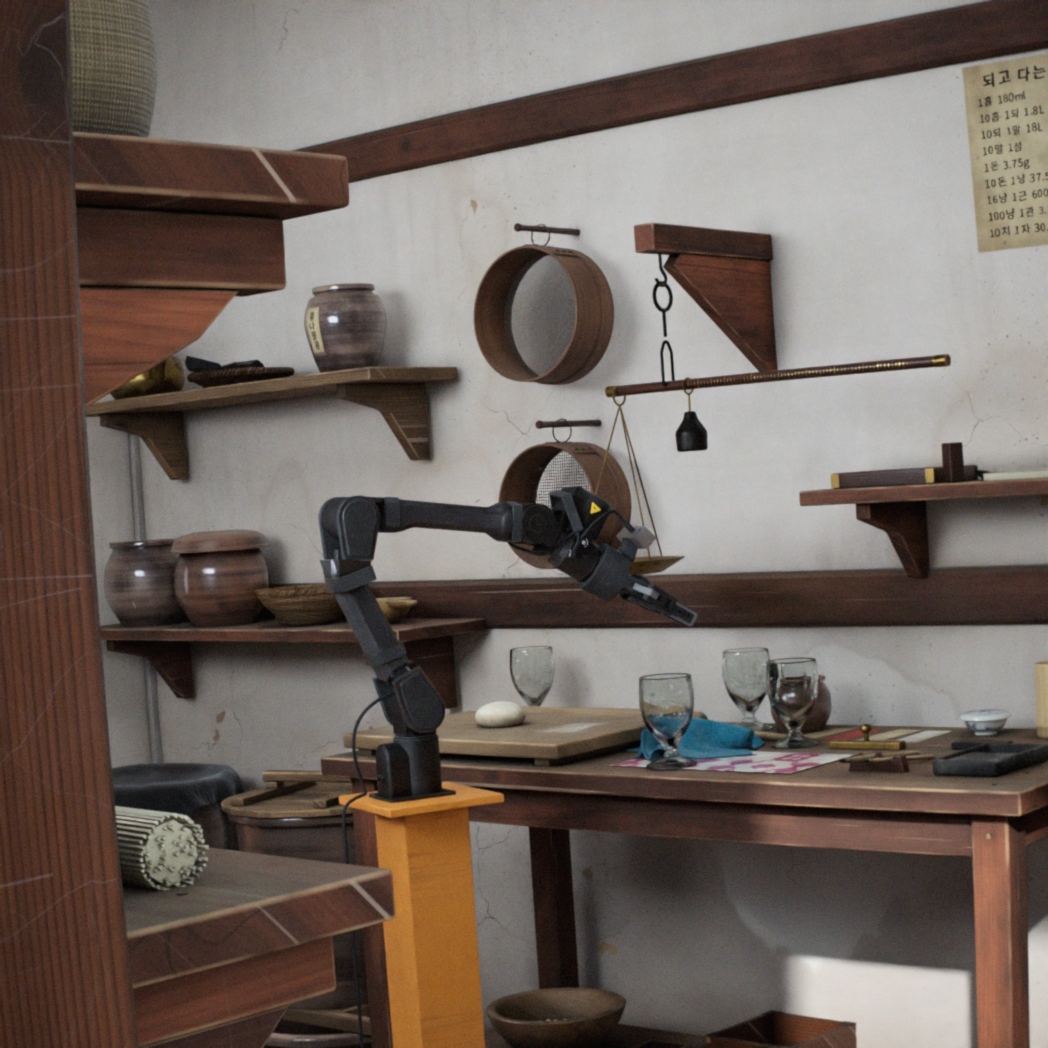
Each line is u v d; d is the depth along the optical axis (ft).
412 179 12.958
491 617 12.661
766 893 11.479
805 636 11.219
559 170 12.166
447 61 12.706
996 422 10.370
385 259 13.153
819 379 11.064
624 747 10.546
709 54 11.400
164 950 2.637
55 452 1.857
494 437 12.626
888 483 10.134
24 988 1.801
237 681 14.338
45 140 1.856
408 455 12.872
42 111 1.853
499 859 12.803
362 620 9.205
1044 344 10.160
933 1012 10.788
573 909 12.080
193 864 2.931
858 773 9.130
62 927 1.838
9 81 1.824
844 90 10.836
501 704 10.871
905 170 10.625
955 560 10.576
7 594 1.810
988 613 10.409
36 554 1.837
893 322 10.737
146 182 2.658
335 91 13.374
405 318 13.064
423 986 9.208
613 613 12.031
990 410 10.389
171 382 13.940
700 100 11.402
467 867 9.325
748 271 11.060
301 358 13.718
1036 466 10.234
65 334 1.870
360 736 10.901
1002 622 10.377
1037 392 10.204
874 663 10.937
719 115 11.384
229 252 2.892
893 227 10.698
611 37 11.848
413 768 9.290
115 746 14.697
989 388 10.385
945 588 10.570
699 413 11.603
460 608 12.827
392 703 9.377
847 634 11.040
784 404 11.223
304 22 13.538
